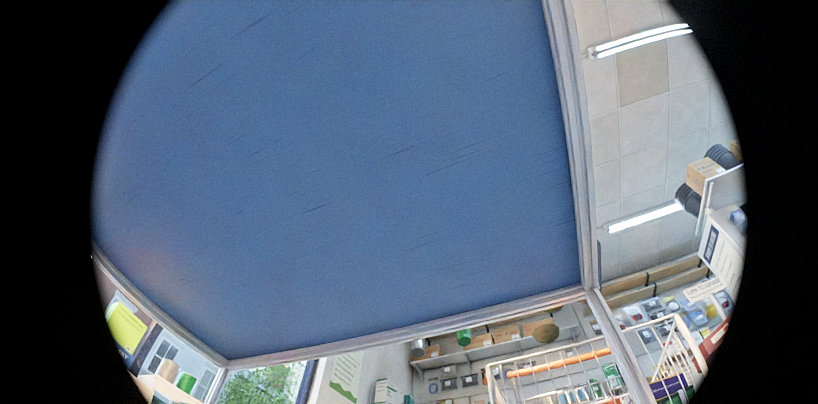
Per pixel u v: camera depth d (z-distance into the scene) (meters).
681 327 0.607
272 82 0.427
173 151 0.493
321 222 0.587
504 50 0.400
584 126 0.432
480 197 0.548
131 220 0.592
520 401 1.178
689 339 0.576
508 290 0.706
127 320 1.170
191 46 0.388
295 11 0.370
